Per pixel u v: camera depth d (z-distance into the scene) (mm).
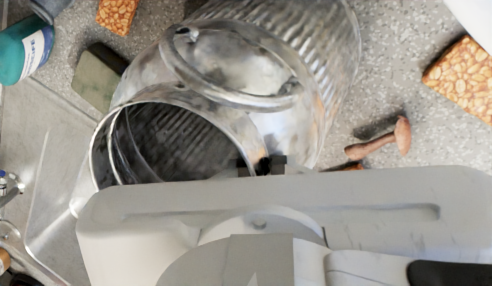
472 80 314
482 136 344
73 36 533
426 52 331
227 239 144
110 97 524
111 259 209
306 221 169
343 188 194
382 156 406
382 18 335
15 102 682
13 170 820
